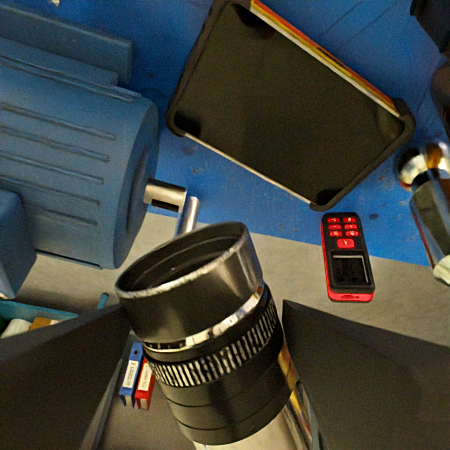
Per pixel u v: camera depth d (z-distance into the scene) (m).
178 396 0.117
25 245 0.262
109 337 0.113
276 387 0.120
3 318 2.337
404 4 0.275
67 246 0.269
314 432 1.906
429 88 0.321
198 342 0.108
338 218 0.444
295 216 0.465
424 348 0.073
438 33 0.226
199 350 0.108
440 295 1.837
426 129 0.351
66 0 0.304
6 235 0.230
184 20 0.305
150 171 0.316
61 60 0.321
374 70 0.315
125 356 2.458
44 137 0.238
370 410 0.074
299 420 0.133
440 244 0.272
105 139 0.246
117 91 0.283
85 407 0.099
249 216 0.476
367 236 0.476
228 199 0.458
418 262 0.502
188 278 0.103
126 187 0.255
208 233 0.153
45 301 2.475
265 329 0.118
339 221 0.440
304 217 0.464
